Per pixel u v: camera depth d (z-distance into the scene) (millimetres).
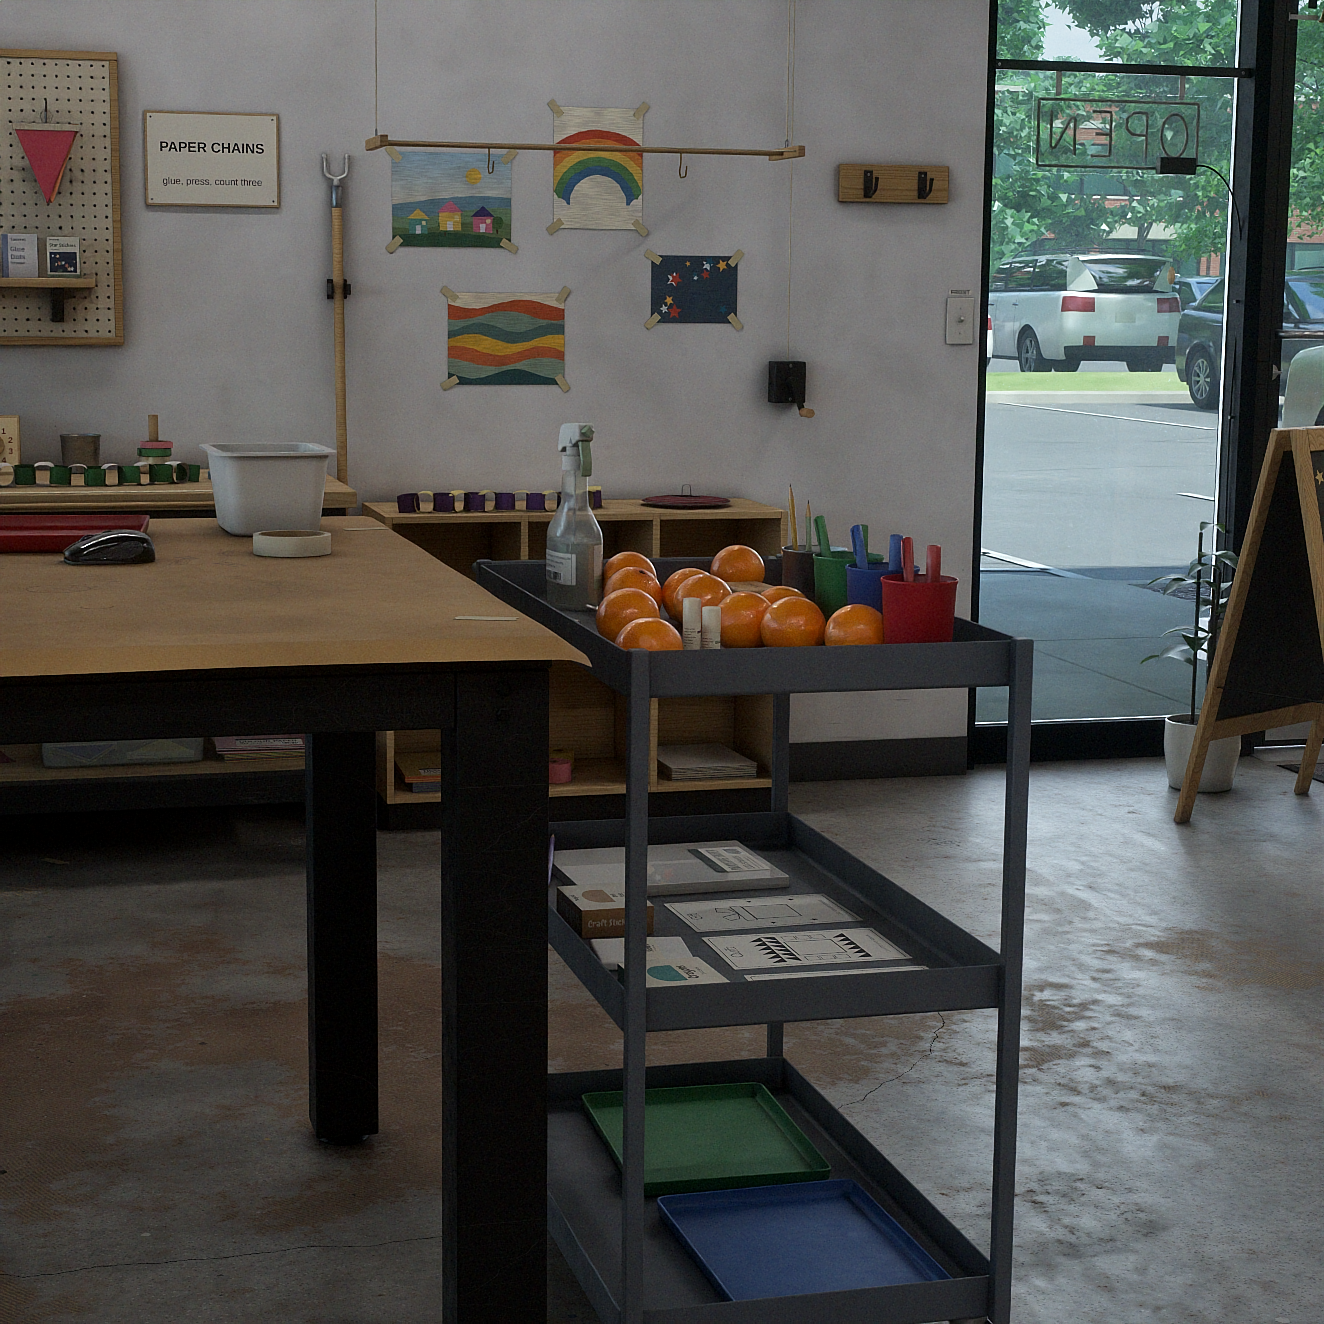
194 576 2732
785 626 2703
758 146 5855
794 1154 3192
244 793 5125
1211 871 5230
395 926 4711
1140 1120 3656
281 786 5143
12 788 4999
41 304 5461
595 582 3128
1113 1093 3778
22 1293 2989
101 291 5491
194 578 2714
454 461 5781
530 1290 2397
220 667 2194
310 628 2333
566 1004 4213
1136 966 4489
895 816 5740
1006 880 2618
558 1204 3021
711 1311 2620
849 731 6145
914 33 5913
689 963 2704
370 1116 3504
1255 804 5919
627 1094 2536
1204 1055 3970
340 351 5620
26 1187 3337
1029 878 5151
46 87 5394
